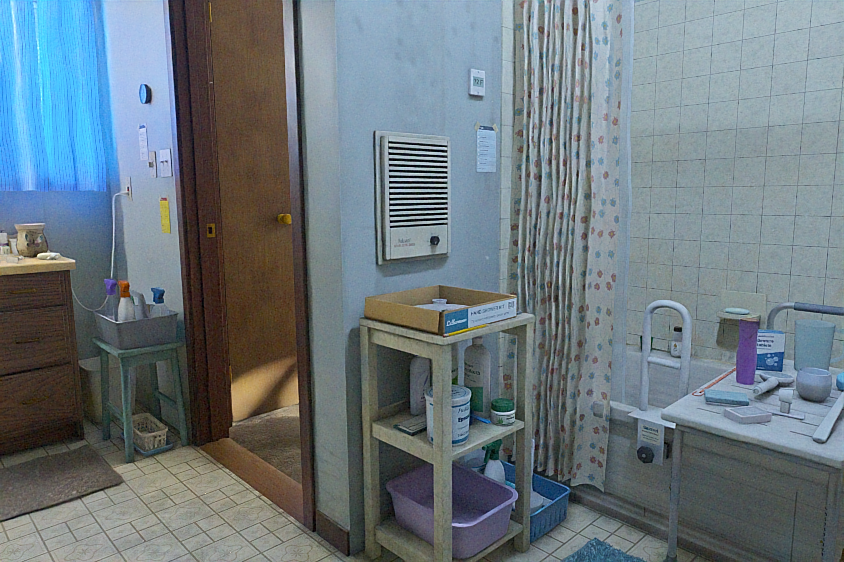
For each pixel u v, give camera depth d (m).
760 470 1.576
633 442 1.837
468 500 1.807
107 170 3.004
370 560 1.697
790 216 2.106
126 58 2.652
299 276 1.737
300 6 1.617
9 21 2.573
